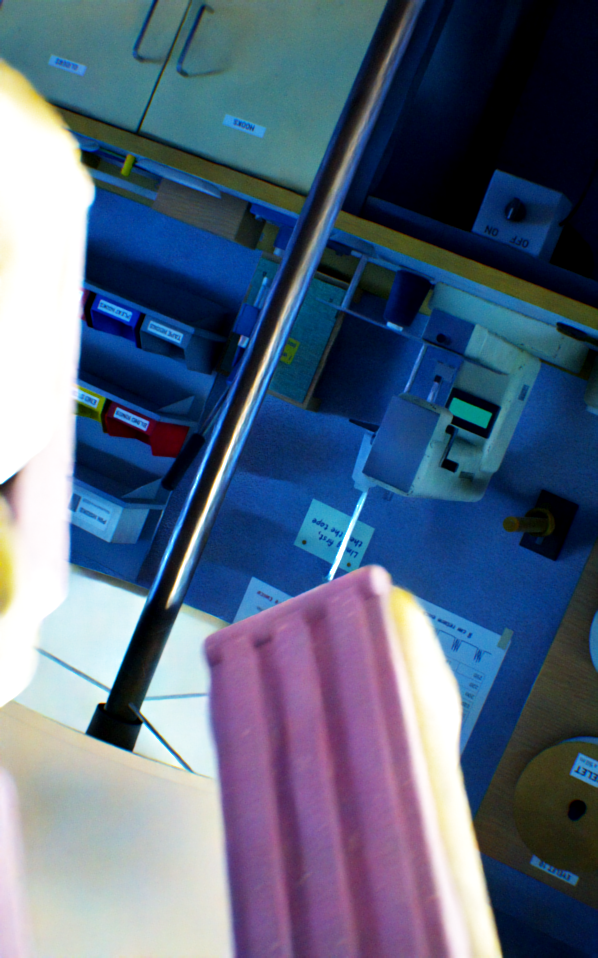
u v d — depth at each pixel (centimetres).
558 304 227.1
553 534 289.6
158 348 313.0
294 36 245.7
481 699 296.0
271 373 90.9
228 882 9.8
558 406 292.4
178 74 252.9
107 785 75.4
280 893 9.5
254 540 313.6
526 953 275.4
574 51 292.8
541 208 232.1
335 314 299.4
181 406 313.4
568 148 292.9
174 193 265.7
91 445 325.2
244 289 316.0
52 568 6.0
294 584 310.3
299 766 10.1
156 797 75.8
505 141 297.3
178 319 306.9
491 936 9.3
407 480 244.3
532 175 295.3
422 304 300.0
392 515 303.5
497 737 294.7
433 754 10.0
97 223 328.6
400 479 244.7
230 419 90.7
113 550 322.7
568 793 273.8
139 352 321.8
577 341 272.6
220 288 317.9
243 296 316.0
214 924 80.1
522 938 282.6
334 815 9.7
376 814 9.5
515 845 289.7
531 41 287.2
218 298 318.0
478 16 269.9
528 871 288.7
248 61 248.4
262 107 247.3
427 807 9.5
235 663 11.0
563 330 256.2
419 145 270.0
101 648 111.6
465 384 277.3
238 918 9.6
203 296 319.2
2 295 6.6
